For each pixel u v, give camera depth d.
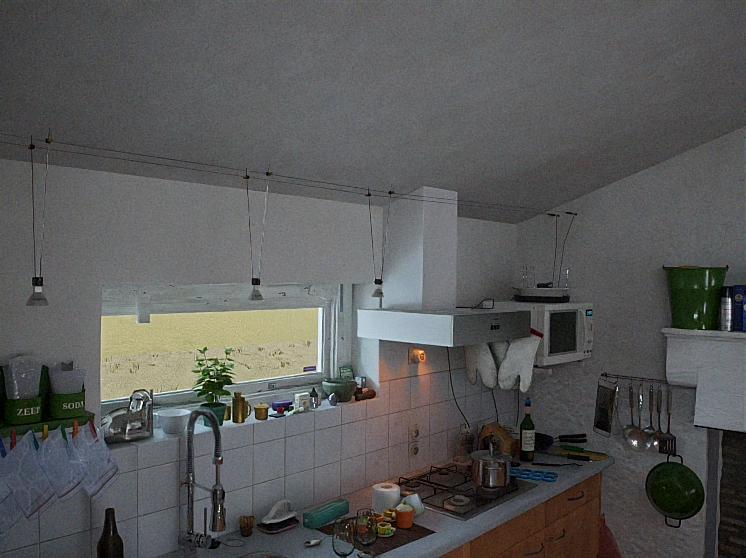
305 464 2.580
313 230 2.606
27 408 1.703
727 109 2.684
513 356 2.966
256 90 1.719
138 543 2.050
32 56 1.366
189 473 2.078
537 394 3.690
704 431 3.077
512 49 1.814
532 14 1.661
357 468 2.803
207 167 2.104
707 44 2.047
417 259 2.777
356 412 2.794
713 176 3.052
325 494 2.663
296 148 2.121
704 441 3.074
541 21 1.703
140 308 2.208
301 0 1.402
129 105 1.643
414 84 1.885
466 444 3.294
